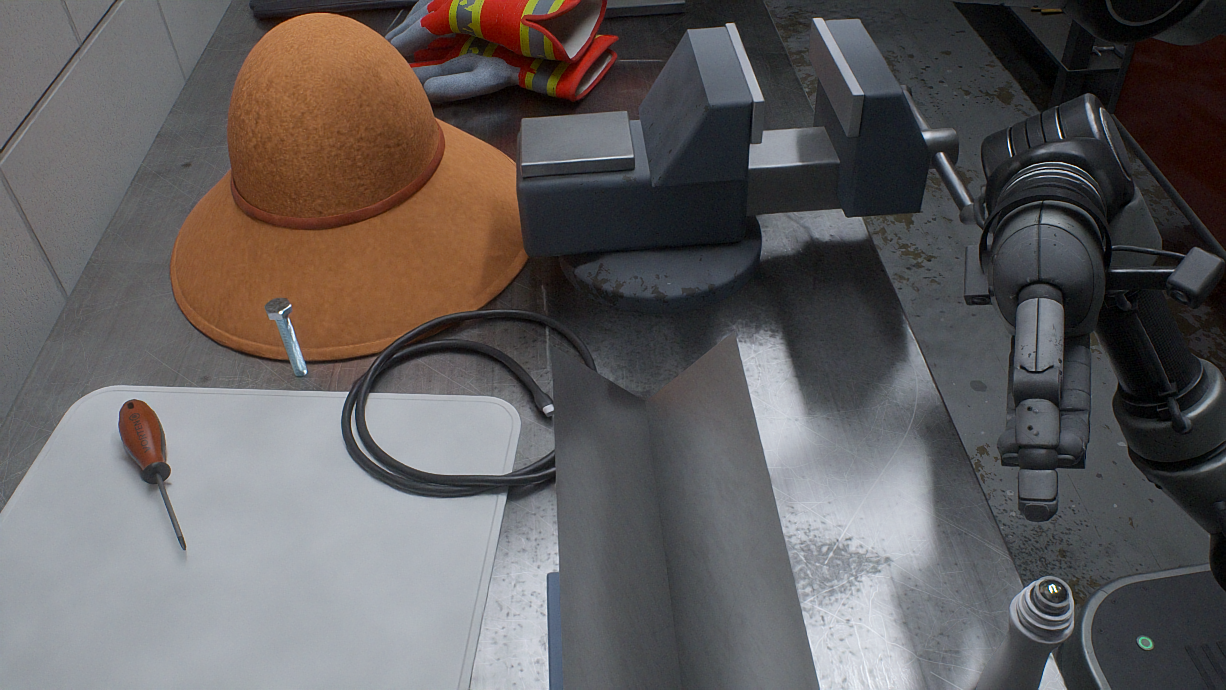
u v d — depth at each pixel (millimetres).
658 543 389
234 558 597
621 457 408
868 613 554
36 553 605
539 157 720
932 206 2388
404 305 738
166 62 1086
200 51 1191
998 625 544
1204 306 2076
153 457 636
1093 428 1833
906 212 734
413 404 690
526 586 577
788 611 325
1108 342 650
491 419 677
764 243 816
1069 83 2471
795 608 324
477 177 815
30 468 659
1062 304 482
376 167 724
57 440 678
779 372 702
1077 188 517
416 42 1009
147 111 1028
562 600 329
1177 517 1672
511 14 966
